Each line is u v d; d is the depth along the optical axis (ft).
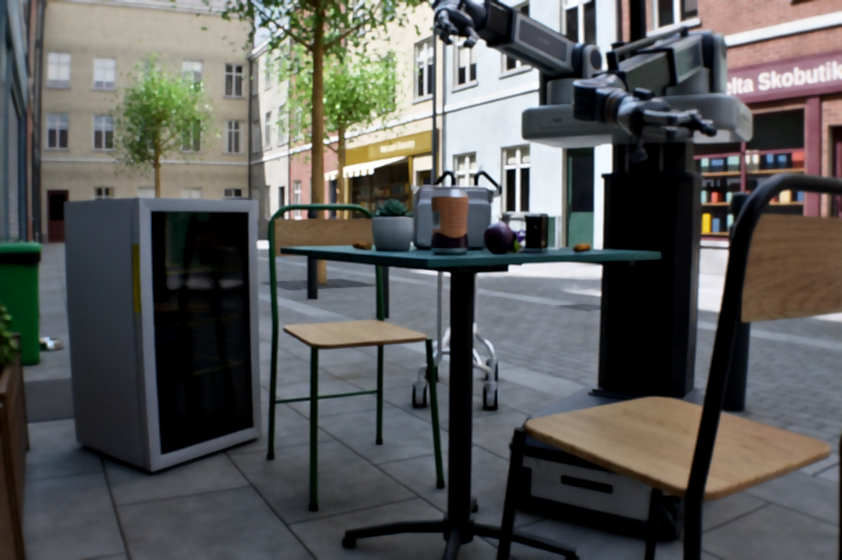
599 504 5.401
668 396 6.211
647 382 6.320
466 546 5.217
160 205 6.489
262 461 7.109
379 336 6.307
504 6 5.419
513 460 3.540
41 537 5.035
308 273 22.756
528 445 5.766
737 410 8.956
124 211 6.424
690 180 6.053
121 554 4.873
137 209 6.302
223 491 6.243
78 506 5.698
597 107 3.675
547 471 5.661
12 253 11.104
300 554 5.042
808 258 2.434
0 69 17.746
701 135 5.469
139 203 6.281
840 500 3.044
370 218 7.444
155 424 6.555
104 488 6.155
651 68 4.338
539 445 5.717
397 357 12.923
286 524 5.573
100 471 6.592
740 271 2.270
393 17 29.810
